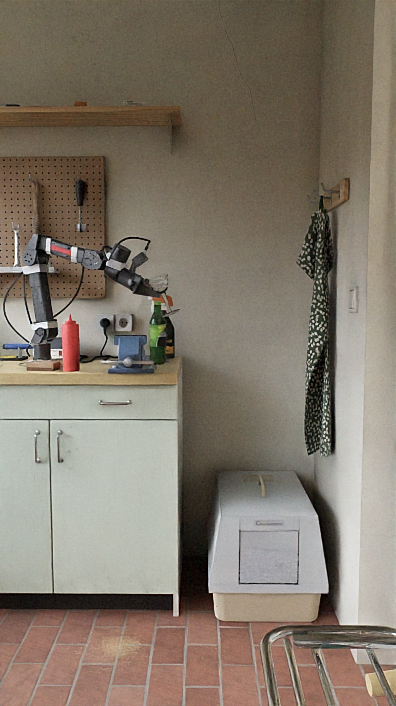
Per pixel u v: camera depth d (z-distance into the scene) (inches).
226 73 94.50
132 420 80.00
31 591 82.51
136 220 96.92
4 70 94.87
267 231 96.83
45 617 83.26
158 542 81.60
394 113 66.34
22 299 98.41
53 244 83.66
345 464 78.31
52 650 75.73
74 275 96.98
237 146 95.58
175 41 94.12
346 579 77.73
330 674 70.85
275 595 81.17
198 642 77.32
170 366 85.42
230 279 97.66
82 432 80.22
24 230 96.37
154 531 81.45
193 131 95.43
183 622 81.97
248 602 81.42
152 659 73.81
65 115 89.50
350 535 75.65
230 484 92.56
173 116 90.05
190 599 88.19
